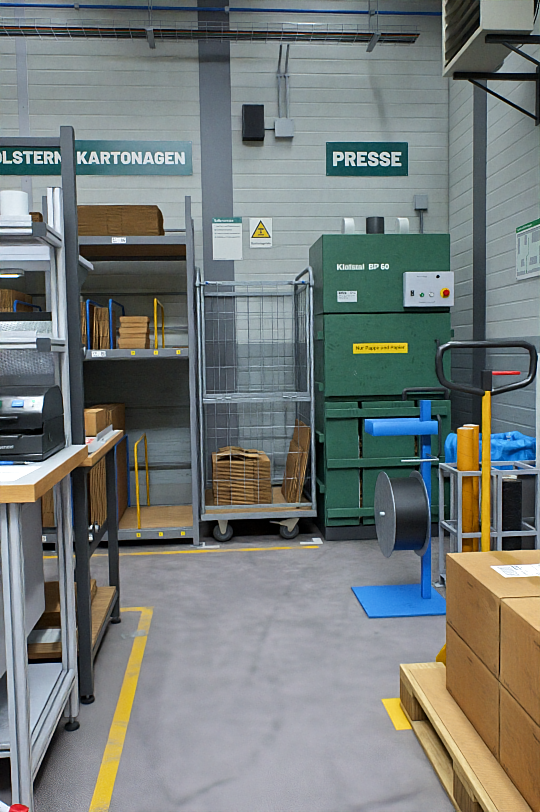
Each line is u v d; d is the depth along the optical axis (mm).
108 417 4343
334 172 5116
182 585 3662
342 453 4424
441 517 3565
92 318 4534
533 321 3884
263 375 5181
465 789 1764
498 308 4350
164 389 5130
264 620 3164
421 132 5153
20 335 1999
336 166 5114
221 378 5155
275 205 5104
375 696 2450
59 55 4917
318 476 4721
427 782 1958
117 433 3051
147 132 4998
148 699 2457
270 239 5112
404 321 4398
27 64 4903
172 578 3780
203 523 4995
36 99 4925
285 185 5100
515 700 1679
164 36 4773
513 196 4103
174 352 4304
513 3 3219
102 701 2448
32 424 1900
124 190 5013
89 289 5042
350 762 2059
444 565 3927
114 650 2870
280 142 5076
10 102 4911
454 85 5029
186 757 2099
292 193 5108
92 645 2456
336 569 3888
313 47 5049
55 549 4329
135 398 5118
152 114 4993
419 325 4408
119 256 4966
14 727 1660
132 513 4851
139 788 1953
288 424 5220
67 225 2317
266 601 3406
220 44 4994
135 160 5000
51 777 2011
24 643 1673
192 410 4337
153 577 3802
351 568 3901
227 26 4989
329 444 4414
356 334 4380
